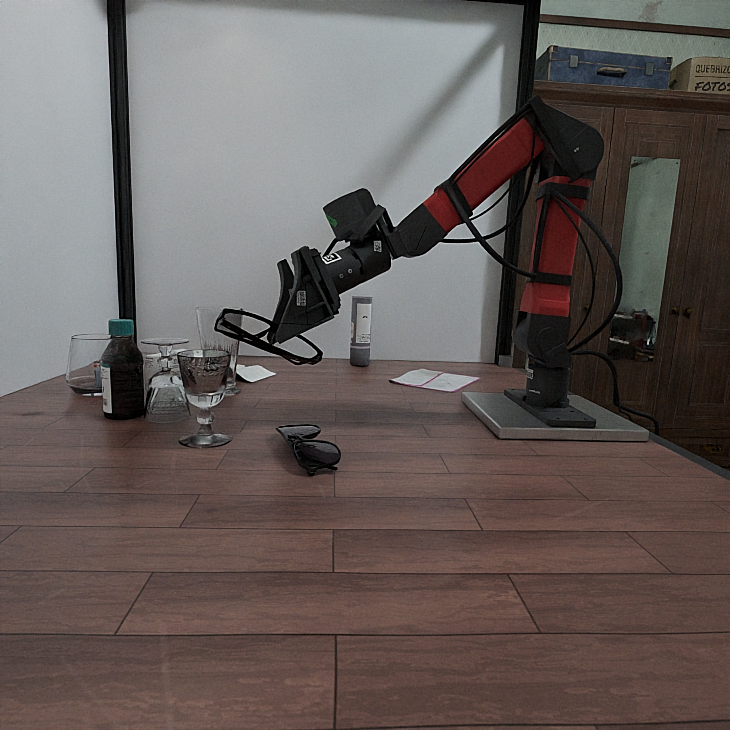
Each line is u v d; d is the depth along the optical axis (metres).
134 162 1.194
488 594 0.344
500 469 0.576
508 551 0.400
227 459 0.572
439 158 1.232
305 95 1.190
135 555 0.373
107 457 0.562
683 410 2.785
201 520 0.430
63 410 0.737
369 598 0.334
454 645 0.294
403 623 0.311
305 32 1.166
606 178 2.548
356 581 0.353
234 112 1.188
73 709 0.241
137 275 1.240
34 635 0.288
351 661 0.279
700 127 2.523
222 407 0.789
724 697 0.263
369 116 1.206
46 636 0.287
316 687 0.260
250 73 1.175
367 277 0.726
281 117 1.195
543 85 2.435
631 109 2.490
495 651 0.291
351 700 0.253
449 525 0.439
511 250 1.251
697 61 2.621
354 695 0.256
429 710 0.249
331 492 0.496
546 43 2.963
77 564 0.358
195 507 0.453
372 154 1.222
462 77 1.203
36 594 0.324
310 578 0.354
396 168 1.230
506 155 0.701
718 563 0.394
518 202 1.235
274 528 0.421
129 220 1.197
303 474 0.538
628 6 2.953
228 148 1.201
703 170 2.561
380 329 1.297
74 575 0.345
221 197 1.219
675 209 2.592
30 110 0.848
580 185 0.704
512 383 1.072
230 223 1.231
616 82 2.547
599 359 2.713
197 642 0.288
